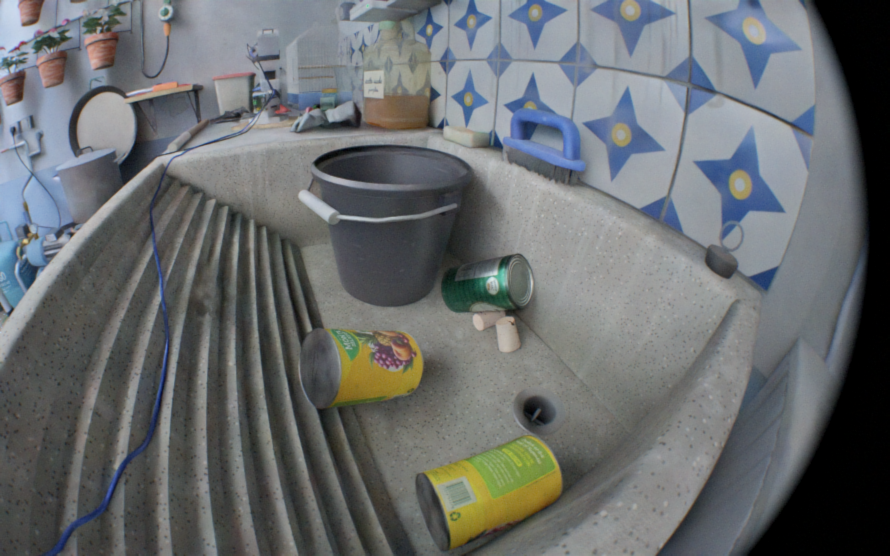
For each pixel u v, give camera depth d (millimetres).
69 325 152
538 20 326
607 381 253
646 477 51
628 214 253
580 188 321
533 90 378
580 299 299
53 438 82
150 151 1234
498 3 383
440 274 526
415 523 182
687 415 64
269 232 575
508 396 300
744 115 108
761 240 108
